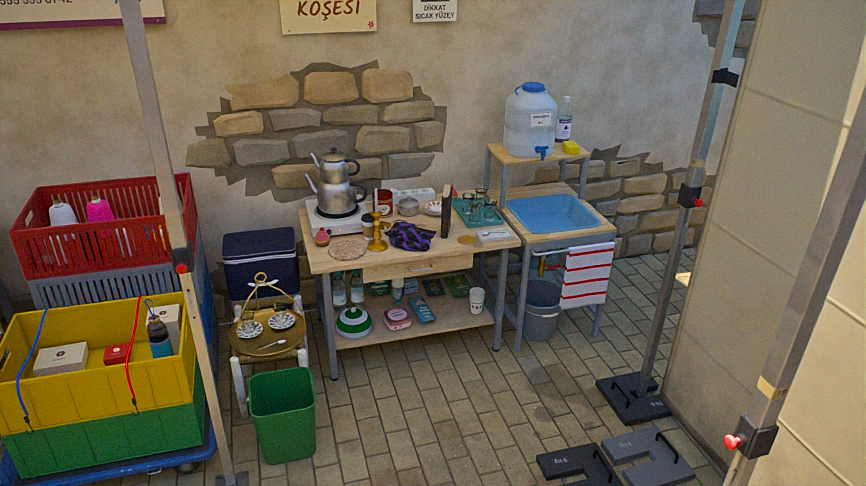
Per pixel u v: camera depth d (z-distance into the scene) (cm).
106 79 247.7
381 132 291.8
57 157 256.4
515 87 299.7
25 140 249.5
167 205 168.0
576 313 326.8
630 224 362.7
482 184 320.5
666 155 346.5
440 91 290.1
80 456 212.7
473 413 262.9
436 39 278.0
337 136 285.6
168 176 164.3
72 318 228.5
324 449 244.2
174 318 227.4
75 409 202.8
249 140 275.9
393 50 274.7
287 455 235.7
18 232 219.6
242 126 272.0
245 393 252.1
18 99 241.6
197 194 280.7
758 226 194.1
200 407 234.1
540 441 250.7
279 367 285.3
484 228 276.3
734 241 204.8
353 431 252.7
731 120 199.0
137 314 223.4
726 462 223.6
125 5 142.4
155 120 156.6
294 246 271.7
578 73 306.5
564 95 309.9
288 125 277.1
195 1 243.1
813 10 164.6
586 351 299.8
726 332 214.3
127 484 227.7
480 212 288.4
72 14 230.8
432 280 316.4
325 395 270.9
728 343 214.1
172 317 227.9
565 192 311.1
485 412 264.0
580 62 303.9
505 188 288.9
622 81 316.5
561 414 263.7
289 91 269.9
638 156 342.3
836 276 170.1
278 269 272.2
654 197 358.4
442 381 279.6
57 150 255.1
